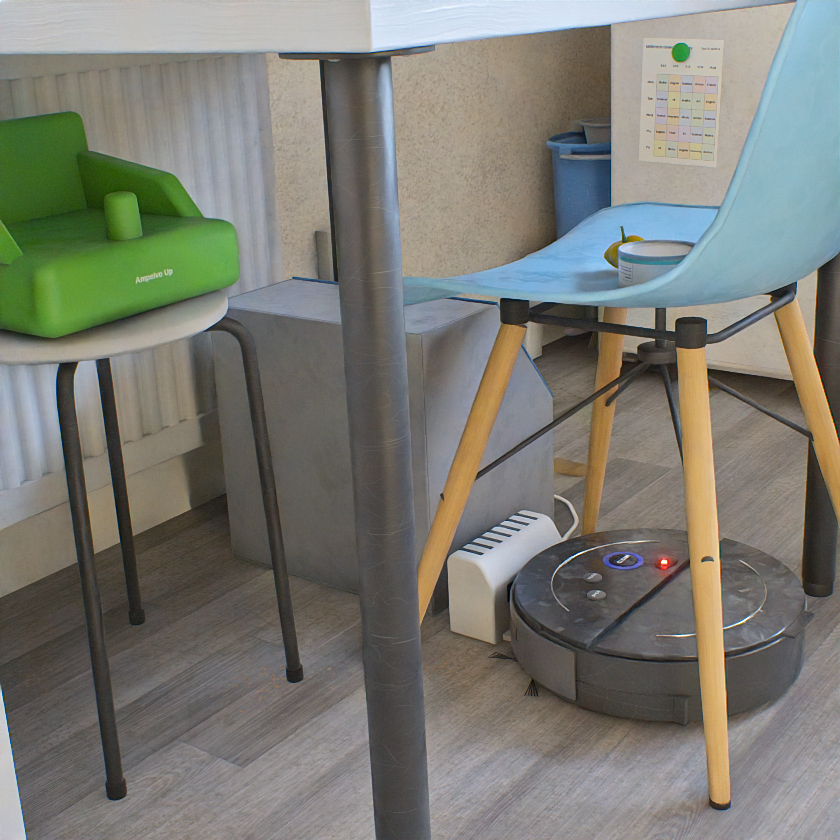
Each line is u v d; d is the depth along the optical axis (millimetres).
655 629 1367
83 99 1598
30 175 1354
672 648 1328
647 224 1535
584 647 1347
